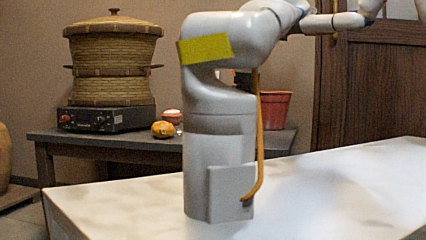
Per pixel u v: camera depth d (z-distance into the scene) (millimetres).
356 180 720
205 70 513
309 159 911
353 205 573
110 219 500
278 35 570
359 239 441
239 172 502
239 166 501
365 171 790
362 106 1475
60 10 1666
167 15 1566
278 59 1503
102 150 1185
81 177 1766
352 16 1081
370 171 789
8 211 1600
